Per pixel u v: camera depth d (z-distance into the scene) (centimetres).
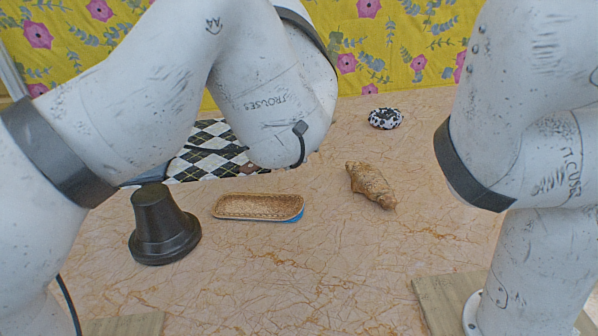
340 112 106.0
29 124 25.9
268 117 32.3
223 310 56.6
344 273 60.6
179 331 54.3
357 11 100.9
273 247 66.2
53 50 99.0
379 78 111.8
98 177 26.8
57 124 26.4
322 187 79.0
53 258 24.2
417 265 60.9
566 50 22.7
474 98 28.6
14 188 23.0
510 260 40.2
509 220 40.3
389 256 62.8
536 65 23.4
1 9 92.9
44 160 25.1
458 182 32.2
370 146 90.6
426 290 55.6
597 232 33.7
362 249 64.4
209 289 59.9
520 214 39.2
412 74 112.1
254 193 77.7
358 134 95.6
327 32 103.1
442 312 52.6
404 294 56.7
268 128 32.8
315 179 81.4
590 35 22.3
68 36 97.5
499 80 25.5
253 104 31.9
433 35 106.4
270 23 31.1
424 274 59.4
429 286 56.1
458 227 67.1
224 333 53.6
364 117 102.7
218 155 91.2
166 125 27.2
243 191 79.7
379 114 97.0
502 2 24.8
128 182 83.3
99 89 26.2
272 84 31.6
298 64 33.7
